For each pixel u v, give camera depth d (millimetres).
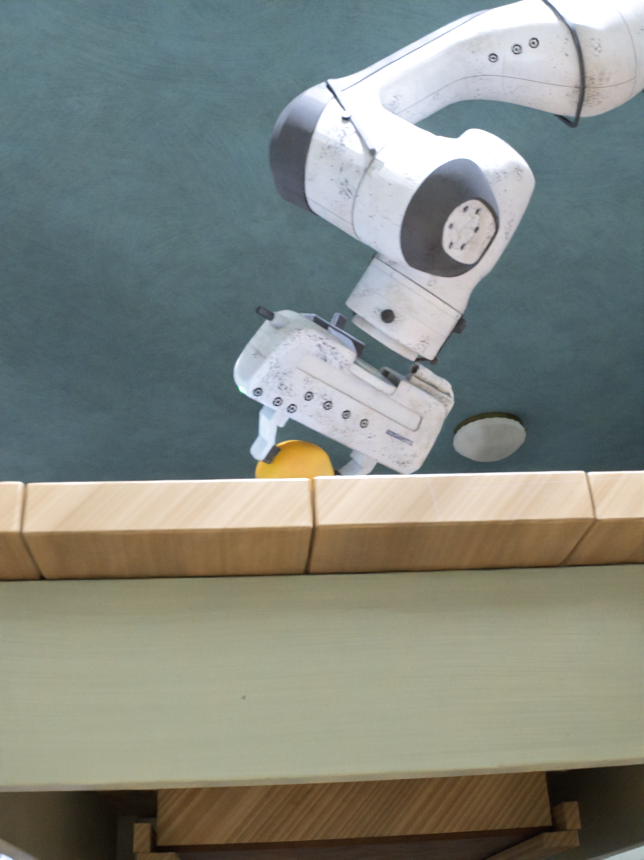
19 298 2961
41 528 459
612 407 3736
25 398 3463
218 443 3825
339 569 515
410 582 517
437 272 742
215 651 493
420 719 482
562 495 482
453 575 521
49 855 799
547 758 476
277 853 920
